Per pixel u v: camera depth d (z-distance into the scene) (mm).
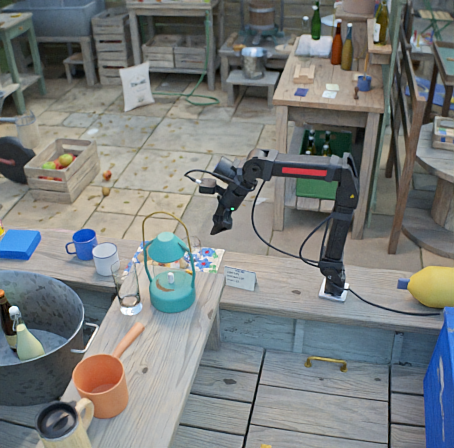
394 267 2991
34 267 1743
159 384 1213
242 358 1635
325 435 1414
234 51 4825
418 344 1630
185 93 5103
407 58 3081
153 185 3746
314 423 1441
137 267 1550
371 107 2668
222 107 4812
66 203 3570
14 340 1610
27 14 4681
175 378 1227
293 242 3194
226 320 1734
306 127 3996
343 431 1417
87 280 1688
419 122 2555
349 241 3194
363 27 3157
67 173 3441
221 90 5146
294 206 3151
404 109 3038
